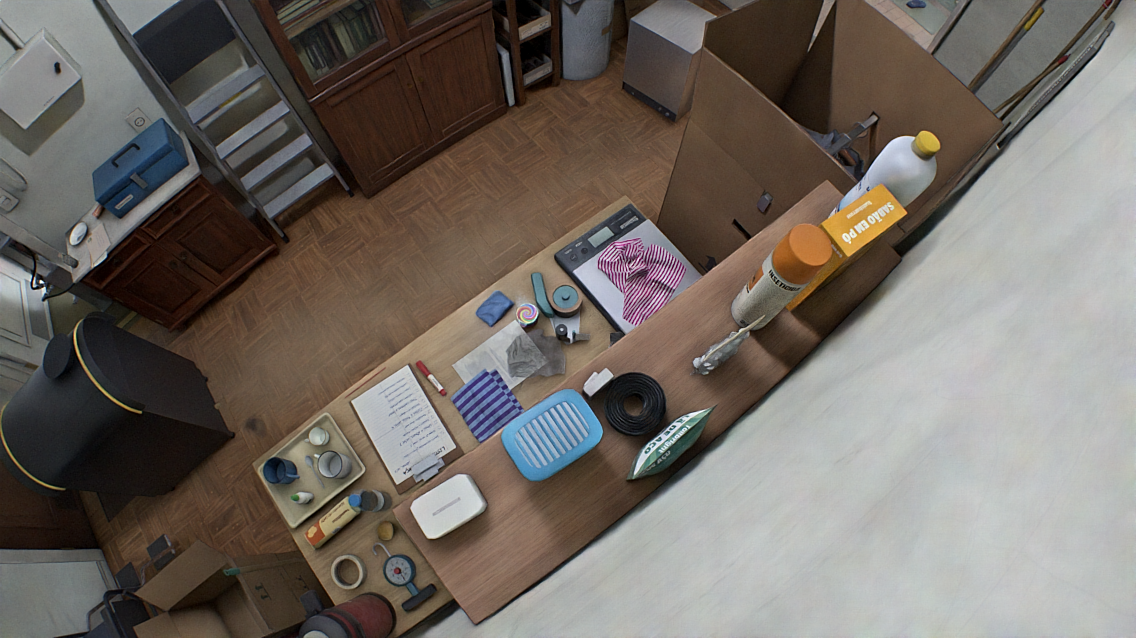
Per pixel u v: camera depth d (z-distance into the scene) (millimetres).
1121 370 88
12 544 1454
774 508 253
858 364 410
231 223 2072
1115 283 118
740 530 264
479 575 687
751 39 1127
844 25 1182
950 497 123
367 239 2499
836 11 1172
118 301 1870
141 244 1765
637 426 739
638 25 2251
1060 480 84
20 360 1975
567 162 2618
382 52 1871
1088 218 179
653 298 1526
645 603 264
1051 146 410
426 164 2629
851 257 641
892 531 135
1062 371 117
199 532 2059
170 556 1899
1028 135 687
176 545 2035
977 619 75
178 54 1450
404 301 2398
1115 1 1010
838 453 249
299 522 1369
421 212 2539
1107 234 147
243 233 2173
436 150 2613
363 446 1463
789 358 777
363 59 1839
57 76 1137
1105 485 69
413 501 686
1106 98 311
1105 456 75
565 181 2582
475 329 1567
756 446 460
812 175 999
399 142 2392
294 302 2402
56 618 1464
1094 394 93
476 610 672
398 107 2196
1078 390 102
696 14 2269
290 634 1517
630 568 378
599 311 1581
